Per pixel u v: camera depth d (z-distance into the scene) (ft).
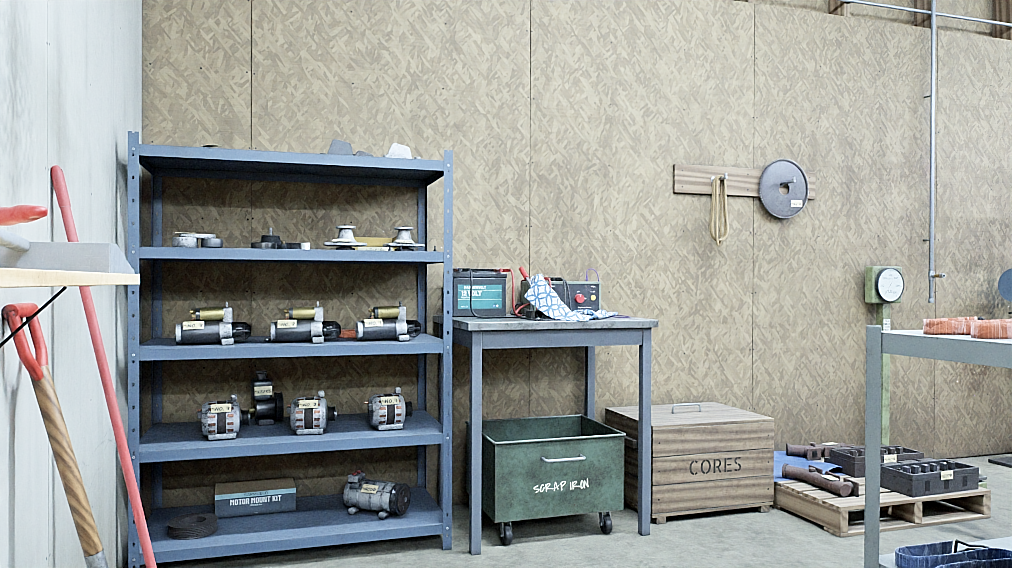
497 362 10.687
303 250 8.243
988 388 13.614
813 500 9.703
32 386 5.074
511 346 8.735
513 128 10.725
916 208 13.045
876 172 12.764
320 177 9.863
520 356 10.794
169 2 9.305
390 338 8.922
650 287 11.437
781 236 12.173
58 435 4.721
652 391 11.467
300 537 8.275
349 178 9.980
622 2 11.241
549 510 9.015
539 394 10.891
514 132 10.730
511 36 10.701
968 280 13.437
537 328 8.750
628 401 11.341
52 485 5.530
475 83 10.543
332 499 9.722
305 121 9.829
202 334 8.212
